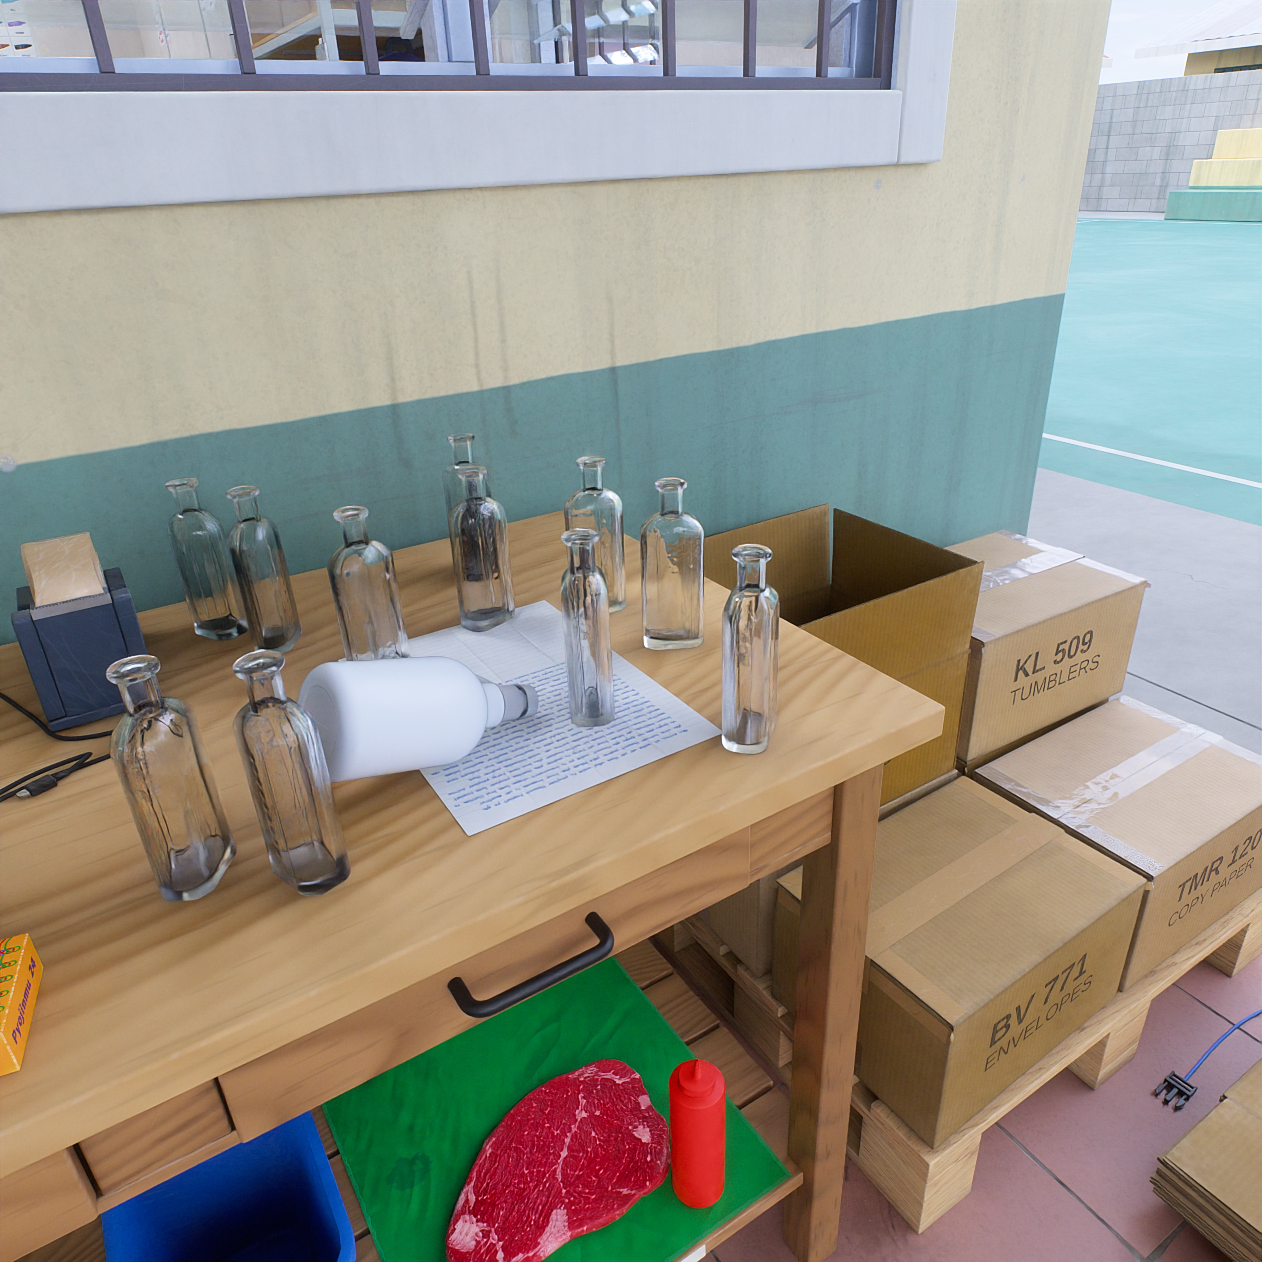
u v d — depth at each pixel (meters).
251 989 0.501
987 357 1.554
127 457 0.919
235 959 0.520
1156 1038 1.301
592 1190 0.960
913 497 1.581
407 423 1.059
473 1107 1.070
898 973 1.007
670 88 1.092
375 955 0.519
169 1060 0.464
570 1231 0.926
